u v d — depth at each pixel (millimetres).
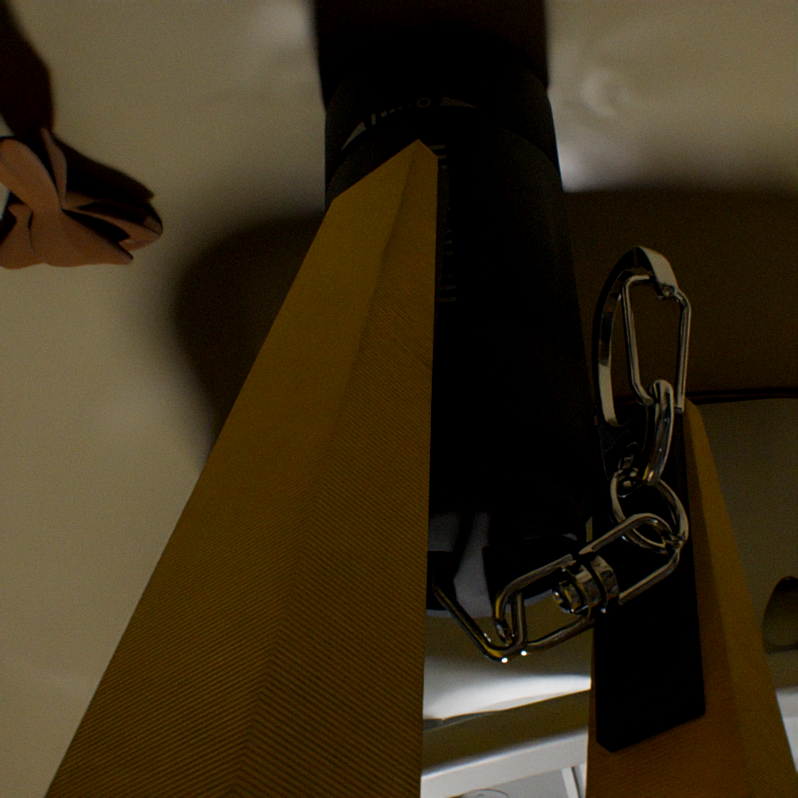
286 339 101
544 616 160
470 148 120
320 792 67
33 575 196
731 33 132
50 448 175
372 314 94
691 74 135
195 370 165
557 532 105
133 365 164
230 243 150
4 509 184
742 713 105
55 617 205
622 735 108
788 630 161
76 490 182
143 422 172
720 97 137
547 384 108
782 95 137
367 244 104
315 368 93
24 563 194
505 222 116
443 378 106
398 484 86
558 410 108
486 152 120
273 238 149
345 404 86
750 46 133
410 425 90
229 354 163
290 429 88
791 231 151
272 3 127
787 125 140
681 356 118
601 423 121
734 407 170
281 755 66
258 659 70
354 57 132
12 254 148
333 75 133
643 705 108
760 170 144
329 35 130
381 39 131
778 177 145
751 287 158
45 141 132
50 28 128
